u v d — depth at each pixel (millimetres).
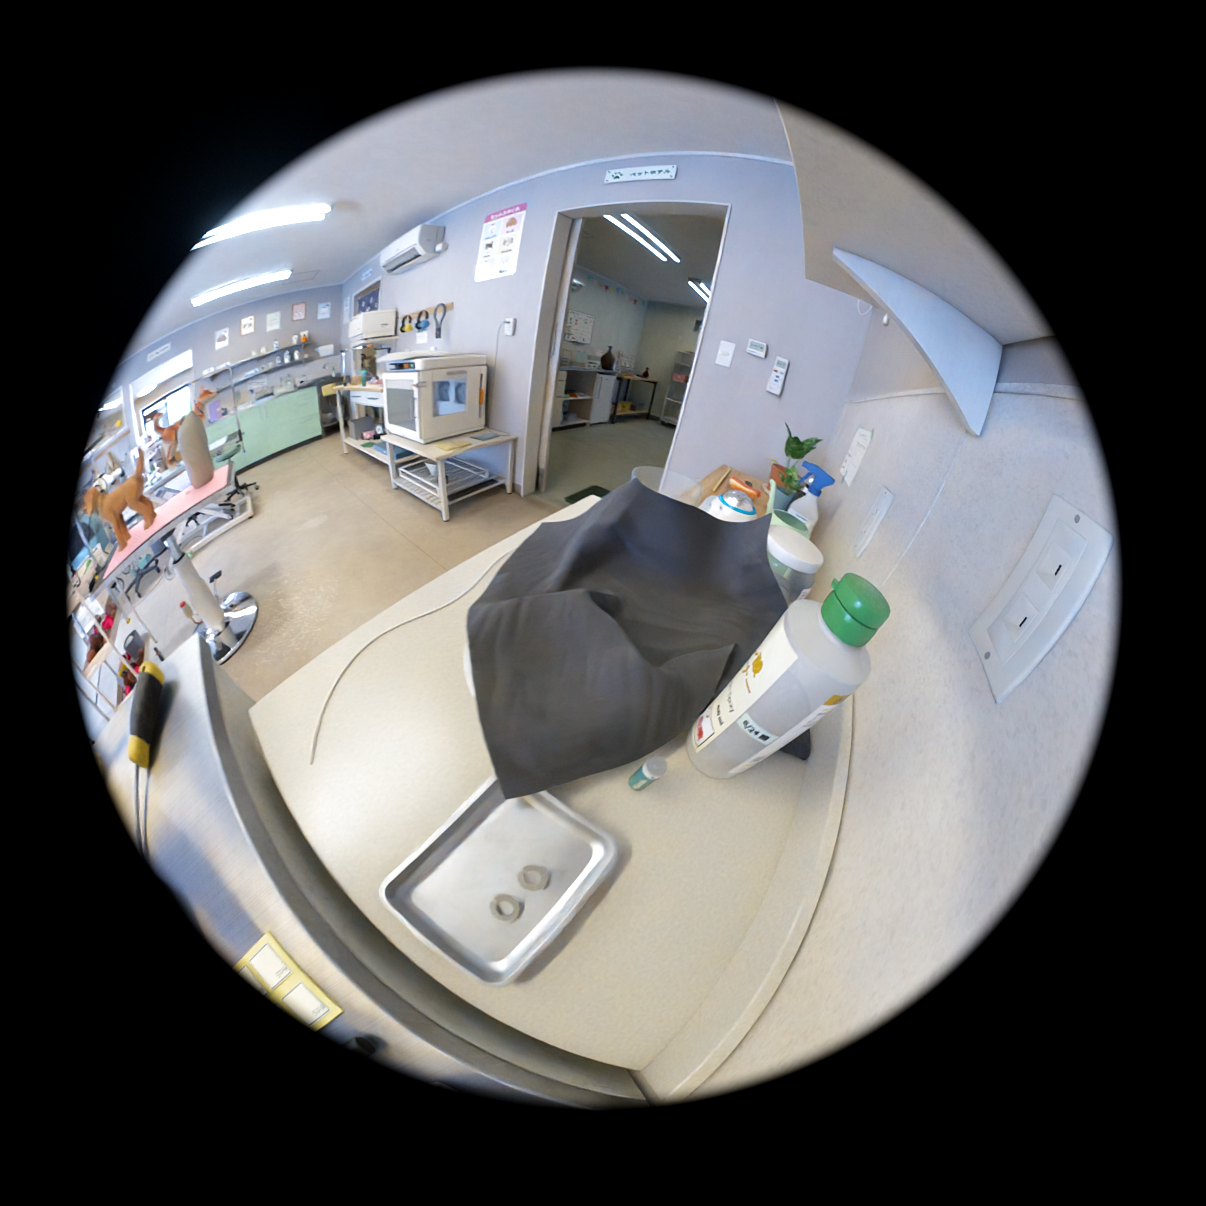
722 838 181
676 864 165
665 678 222
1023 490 67
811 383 934
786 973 64
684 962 103
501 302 1435
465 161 467
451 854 149
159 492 1660
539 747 187
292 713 184
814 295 694
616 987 87
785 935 88
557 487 2420
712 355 1105
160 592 780
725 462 1352
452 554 1619
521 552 403
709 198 585
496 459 2185
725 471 1145
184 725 88
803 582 368
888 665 208
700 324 4224
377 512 1832
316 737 179
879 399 458
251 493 1865
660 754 234
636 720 211
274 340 1804
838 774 176
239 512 1613
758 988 58
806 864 131
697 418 1313
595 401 3973
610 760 202
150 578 784
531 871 152
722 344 1047
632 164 551
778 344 919
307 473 2232
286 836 111
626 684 221
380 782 173
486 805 181
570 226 1036
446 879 134
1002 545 92
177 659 117
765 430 1166
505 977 80
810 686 184
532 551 408
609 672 230
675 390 5048
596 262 2555
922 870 53
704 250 1633
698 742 218
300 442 2823
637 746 212
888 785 128
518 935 113
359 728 199
